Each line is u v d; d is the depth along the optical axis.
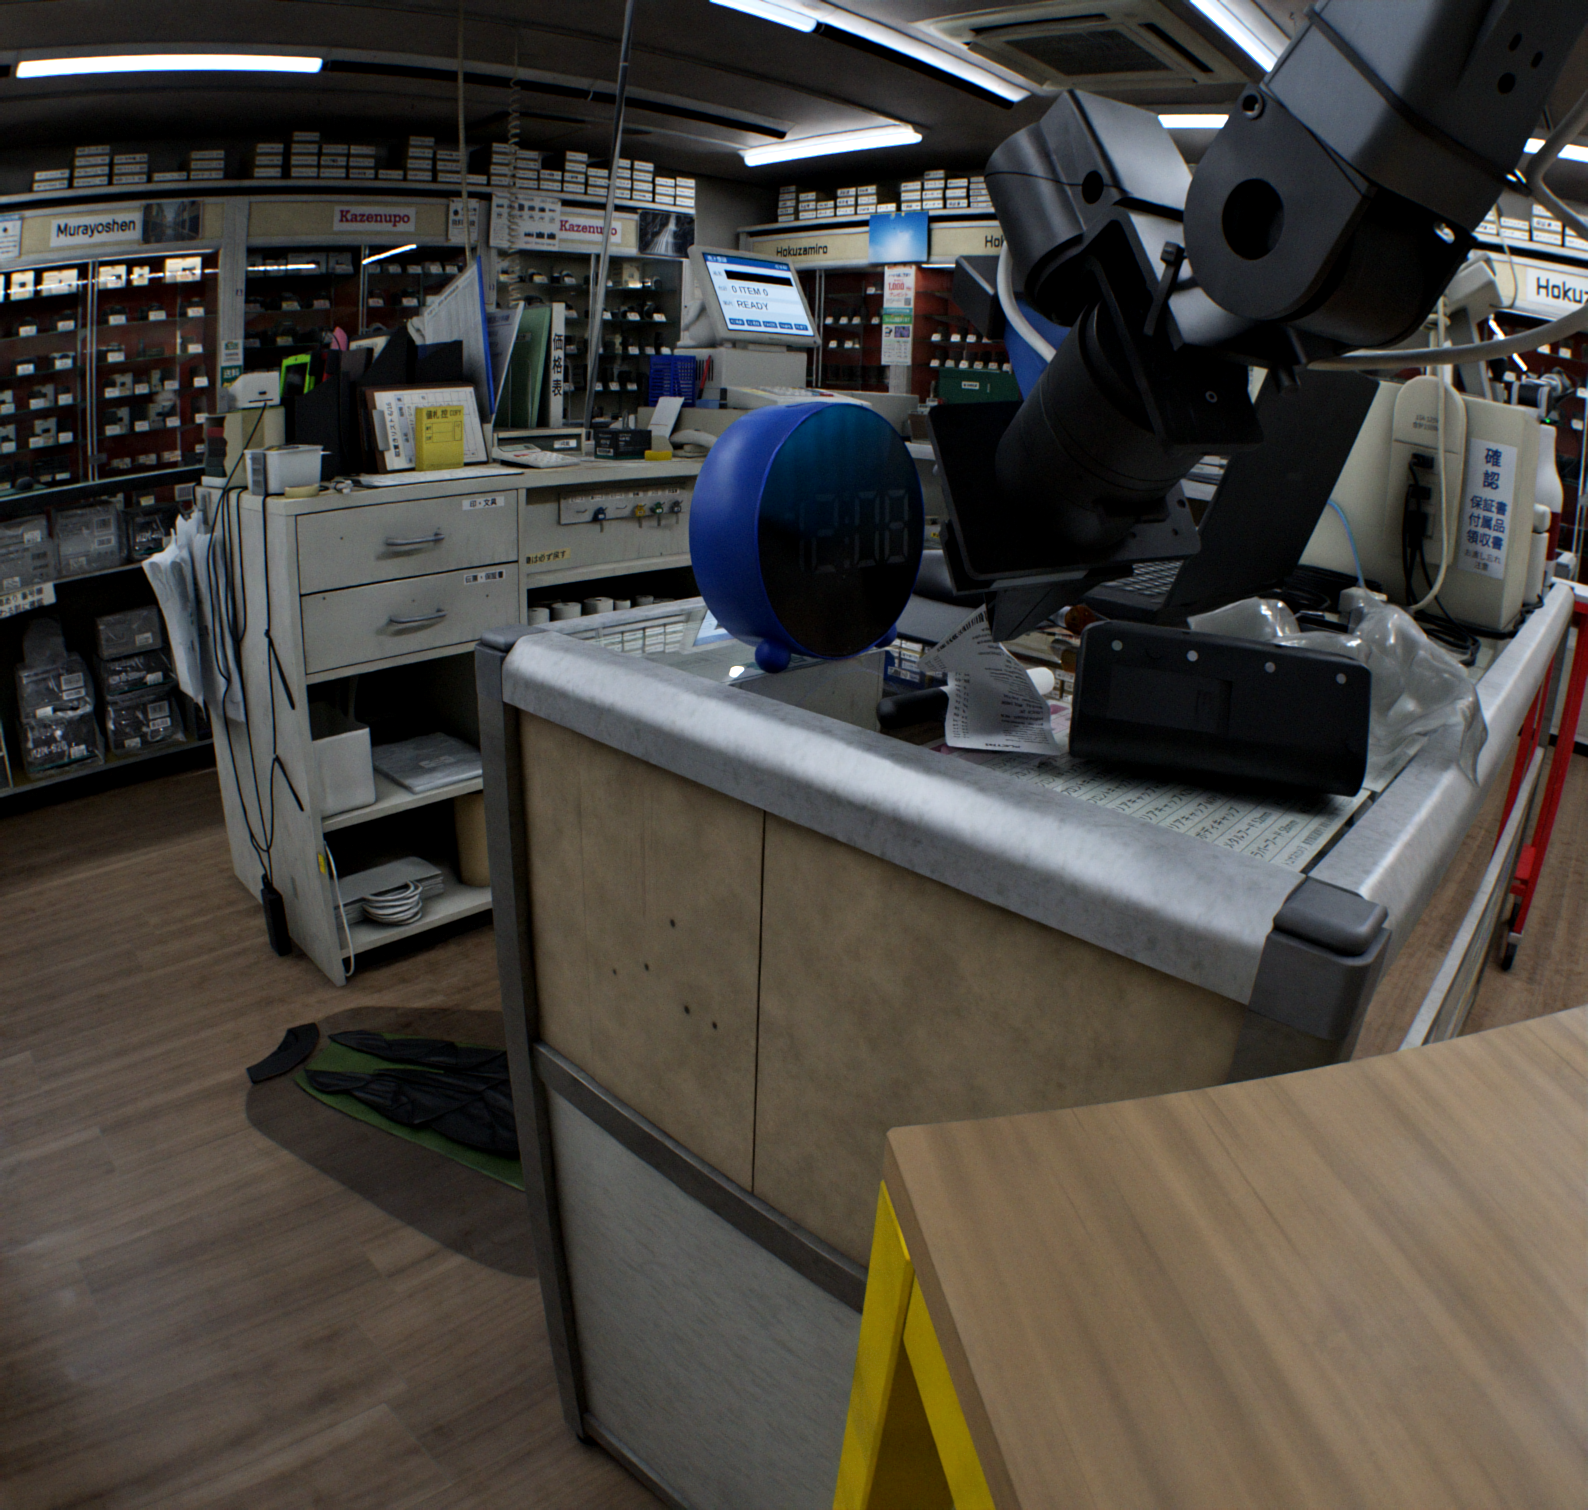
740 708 0.575
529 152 4.777
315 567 1.690
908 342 5.686
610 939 0.710
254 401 1.878
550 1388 1.115
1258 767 0.482
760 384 2.648
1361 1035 0.827
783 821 0.564
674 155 5.527
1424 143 0.187
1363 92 0.189
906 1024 0.533
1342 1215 0.203
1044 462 0.357
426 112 4.211
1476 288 0.910
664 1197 0.749
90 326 3.876
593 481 2.054
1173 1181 0.219
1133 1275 0.192
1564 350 3.299
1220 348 0.284
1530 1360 0.150
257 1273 1.223
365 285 4.471
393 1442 1.001
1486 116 0.181
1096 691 0.504
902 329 5.690
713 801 0.600
